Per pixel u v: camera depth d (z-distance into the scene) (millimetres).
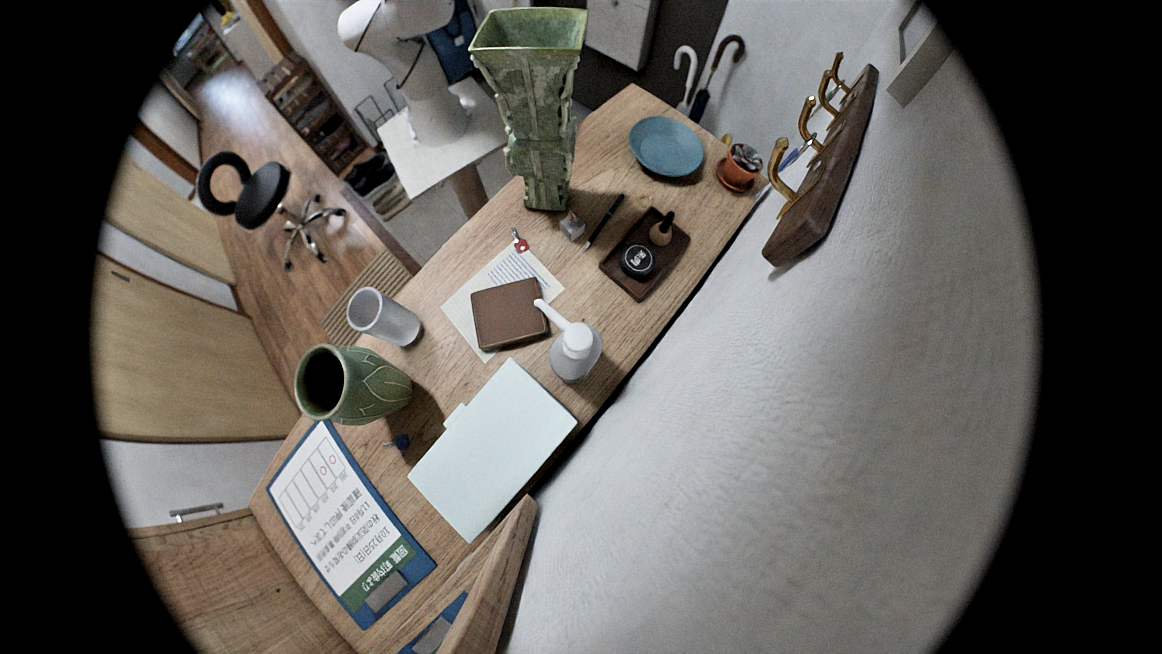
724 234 519
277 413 1182
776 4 556
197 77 2648
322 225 1581
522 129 351
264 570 342
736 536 64
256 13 955
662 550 87
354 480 427
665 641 54
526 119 334
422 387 464
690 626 53
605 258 491
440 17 418
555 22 260
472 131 733
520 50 232
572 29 265
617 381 466
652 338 479
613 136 564
